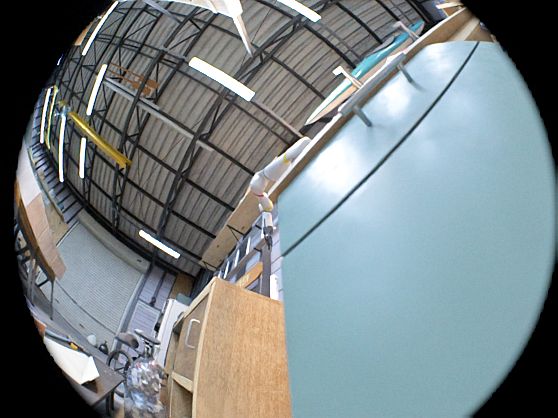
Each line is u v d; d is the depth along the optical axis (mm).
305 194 226
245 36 1038
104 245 2947
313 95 2774
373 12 1241
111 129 2303
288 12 1560
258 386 395
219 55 2176
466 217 52
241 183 3695
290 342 105
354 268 103
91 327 1272
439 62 92
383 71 134
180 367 452
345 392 51
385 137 143
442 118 84
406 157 109
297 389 71
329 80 2543
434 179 79
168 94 2403
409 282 67
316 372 73
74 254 1822
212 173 3495
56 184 1607
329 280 115
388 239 93
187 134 2325
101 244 2868
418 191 88
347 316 86
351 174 163
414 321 53
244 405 299
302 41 2018
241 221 2240
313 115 1923
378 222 107
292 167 295
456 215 58
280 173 709
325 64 2325
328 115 2644
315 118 1933
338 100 1719
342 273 109
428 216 75
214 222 4036
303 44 2102
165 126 2790
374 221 110
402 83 155
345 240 125
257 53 1666
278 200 303
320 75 2510
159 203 3438
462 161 62
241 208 2127
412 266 71
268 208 1178
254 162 3521
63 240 1567
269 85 2657
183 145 3098
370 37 1776
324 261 131
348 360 66
